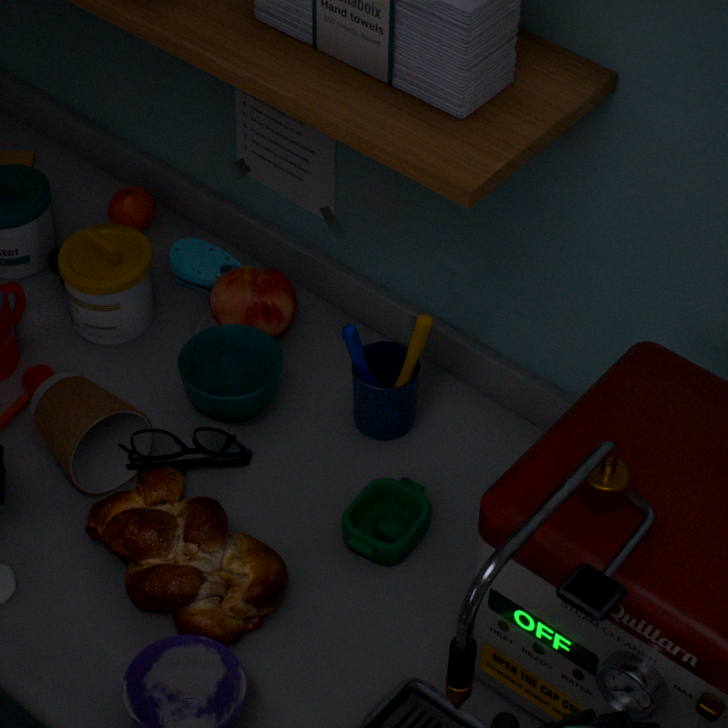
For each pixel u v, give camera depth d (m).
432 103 1.329
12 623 1.523
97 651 1.503
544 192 1.522
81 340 1.796
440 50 1.284
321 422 1.715
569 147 1.465
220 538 1.524
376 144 1.295
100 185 1.989
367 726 1.421
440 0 1.251
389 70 1.336
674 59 1.322
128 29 1.433
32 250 1.843
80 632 1.518
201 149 1.865
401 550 1.565
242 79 1.363
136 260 1.751
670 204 1.422
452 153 1.286
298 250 1.823
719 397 1.381
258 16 1.412
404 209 1.679
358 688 1.480
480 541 1.338
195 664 1.458
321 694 1.475
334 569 1.578
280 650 1.509
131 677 1.414
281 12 1.389
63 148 2.041
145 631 1.521
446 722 1.431
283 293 1.755
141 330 1.797
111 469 1.657
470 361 1.727
